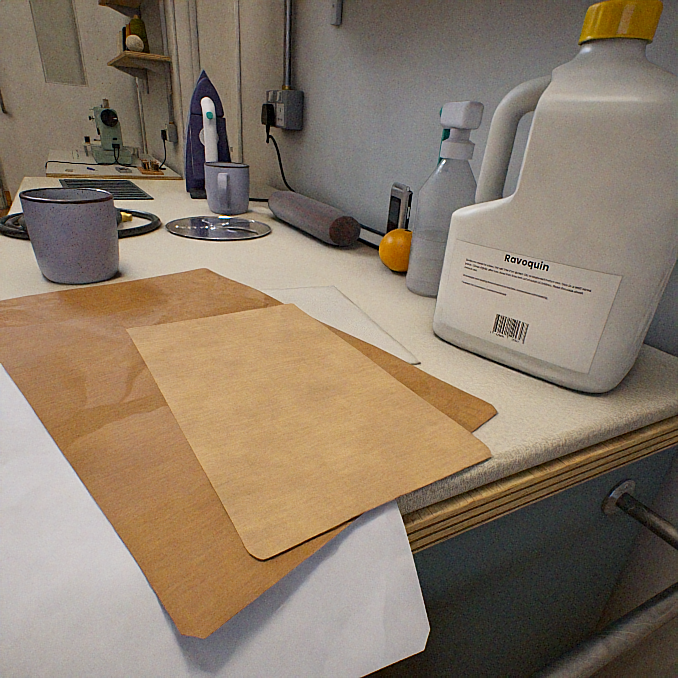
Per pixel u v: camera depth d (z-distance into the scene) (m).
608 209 0.328
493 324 0.408
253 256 0.680
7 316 0.428
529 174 0.355
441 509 0.285
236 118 1.592
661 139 0.300
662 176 0.307
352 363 0.392
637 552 0.562
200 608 0.195
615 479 0.433
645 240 0.323
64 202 0.481
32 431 0.289
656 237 0.321
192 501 0.244
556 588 0.476
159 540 0.220
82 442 0.280
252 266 0.636
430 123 0.769
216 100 1.041
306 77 1.132
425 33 0.752
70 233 0.495
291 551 0.222
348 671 0.218
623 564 0.541
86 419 0.300
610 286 0.341
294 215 0.818
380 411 0.332
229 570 0.210
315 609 0.221
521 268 0.378
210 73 2.171
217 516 0.236
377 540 0.246
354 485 0.260
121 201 0.982
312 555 0.231
